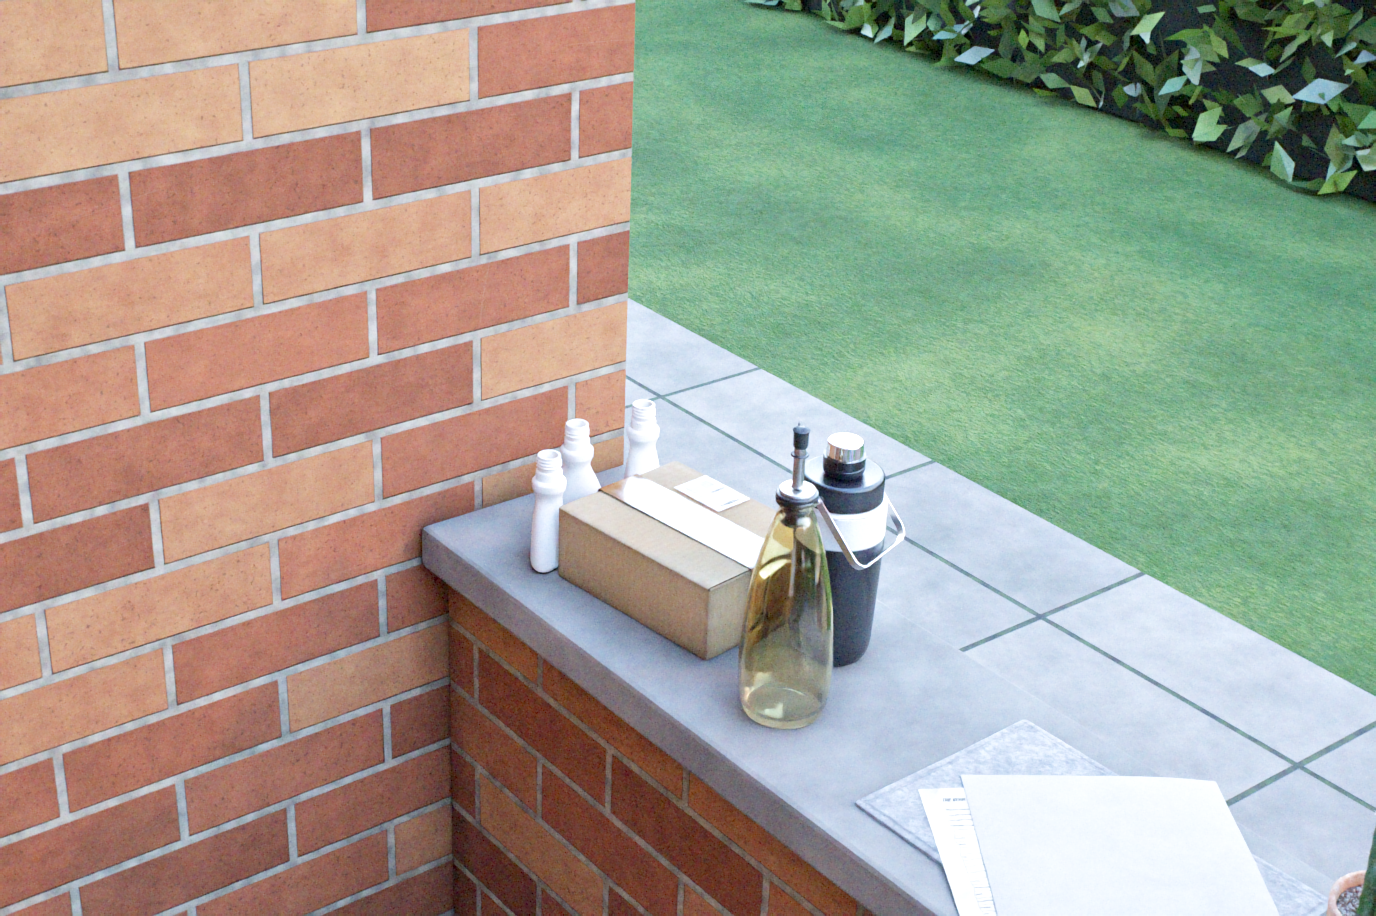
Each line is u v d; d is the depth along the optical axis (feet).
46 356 5.500
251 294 5.824
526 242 6.372
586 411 6.803
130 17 5.281
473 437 6.541
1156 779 5.419
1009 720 5.663
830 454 5.635
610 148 6.437
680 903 6.037
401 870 7.087
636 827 6.127
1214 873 5.062
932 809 5.262
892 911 5.040
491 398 6.526
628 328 12.801
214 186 5.619
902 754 5.496
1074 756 5.504
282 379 6.001
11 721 5.871
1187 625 9.811
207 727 6.321
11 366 5.447
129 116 5.384
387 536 6.476
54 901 6.211
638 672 5.809
